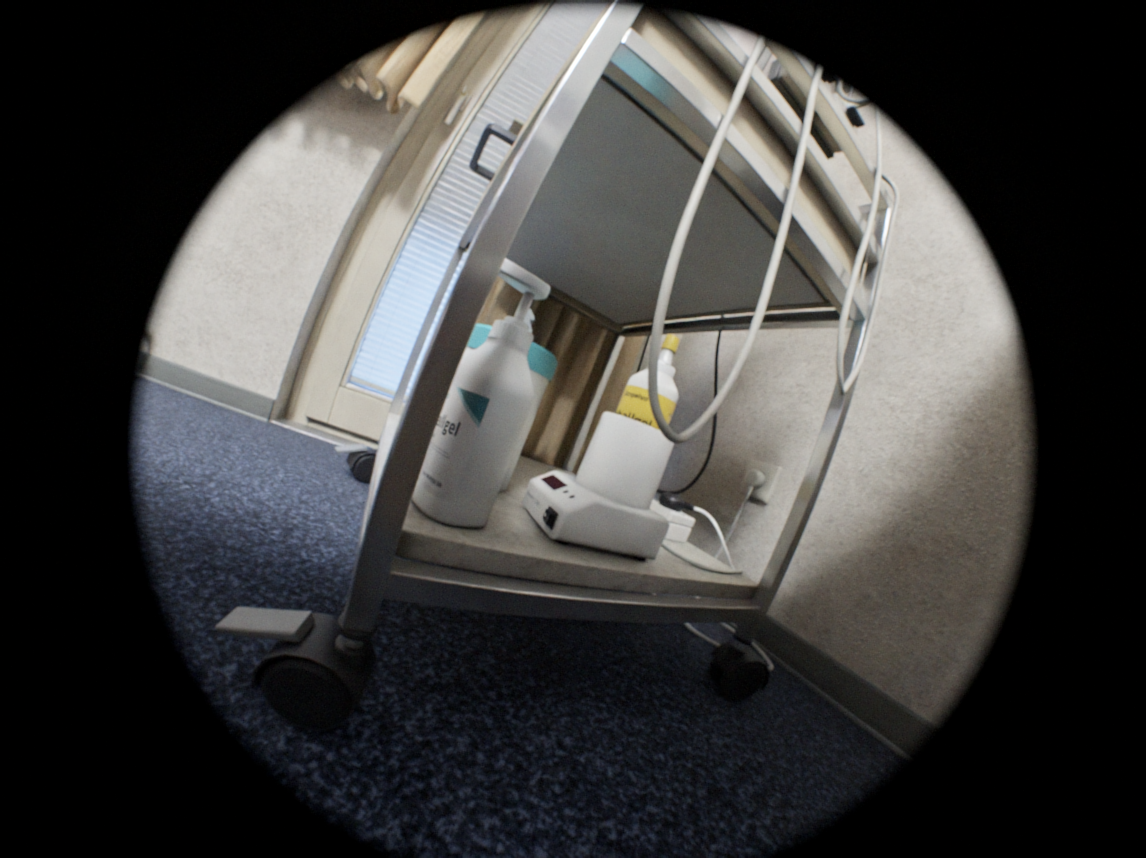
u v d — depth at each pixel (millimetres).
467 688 295
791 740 352
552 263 647
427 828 159
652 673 428
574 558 296
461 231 952
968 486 407
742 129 269
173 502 321
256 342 731
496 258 190
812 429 680
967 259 458
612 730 304
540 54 894
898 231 588
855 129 344
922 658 388
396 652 301
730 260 429
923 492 464
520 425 273
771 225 321
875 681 430
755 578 687
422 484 262
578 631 474
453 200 923
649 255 498
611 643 472
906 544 465
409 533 221
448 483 250
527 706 301
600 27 175
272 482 502
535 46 881
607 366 905
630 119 267
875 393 578
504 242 189
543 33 879
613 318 832
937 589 405
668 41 217
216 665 189
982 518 379
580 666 395
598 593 292
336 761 175
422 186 869
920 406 500
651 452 346
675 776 264
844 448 607
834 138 331
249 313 710
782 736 357
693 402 1038
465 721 256
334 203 734
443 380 192
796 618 582
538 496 362
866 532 527
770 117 272
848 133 315
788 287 428
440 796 183
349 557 417
